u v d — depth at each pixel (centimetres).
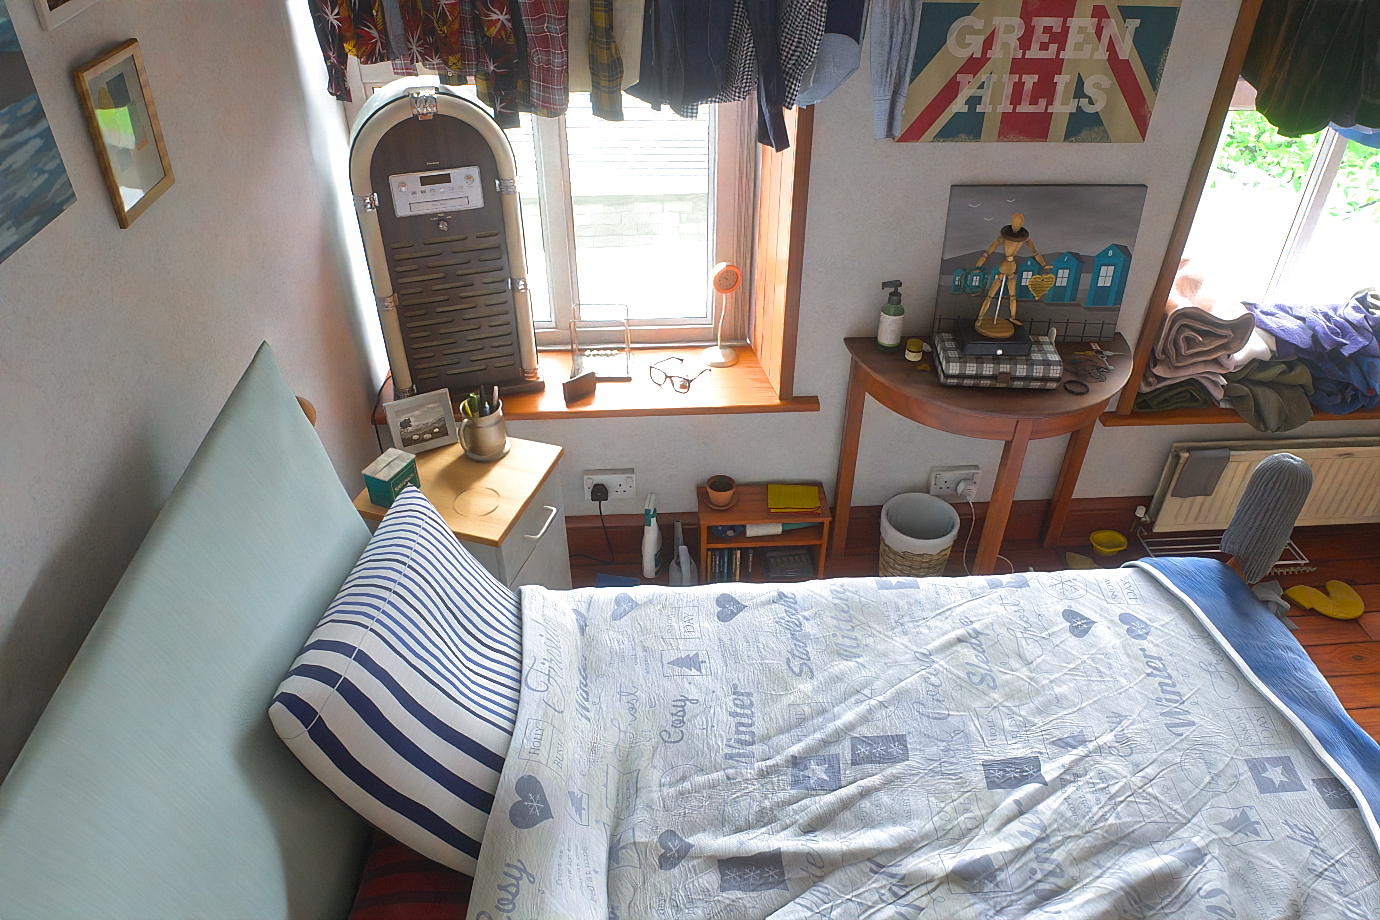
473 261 234.7
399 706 133.4
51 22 111.6
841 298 239.4
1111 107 208.8
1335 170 265.7
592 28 185.3
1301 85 204.2
